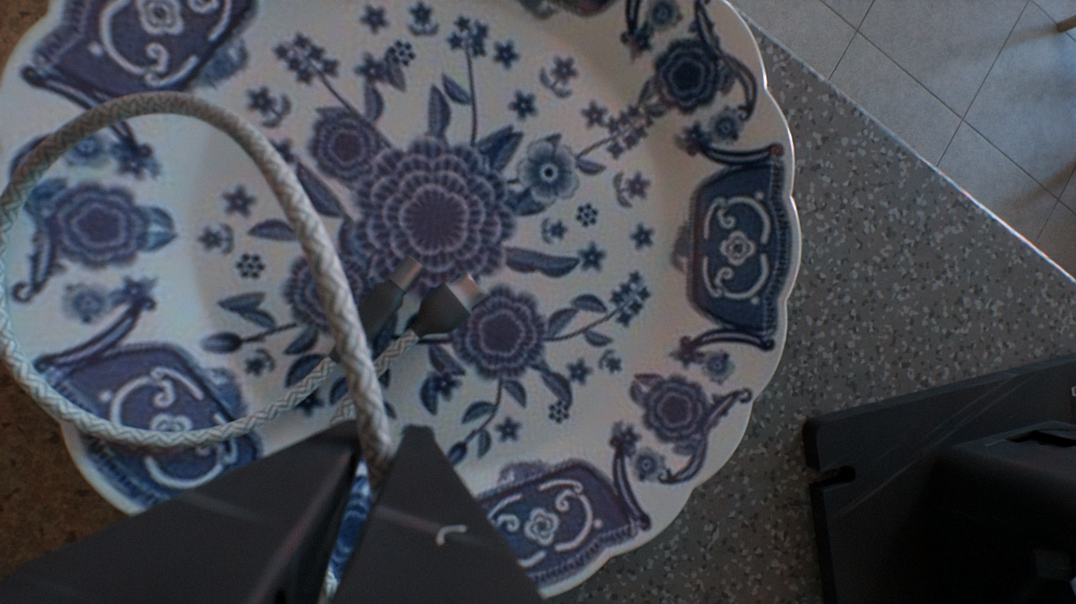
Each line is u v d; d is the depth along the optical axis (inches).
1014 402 10.08
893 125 50.87
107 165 6.78
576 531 8.30
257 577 2.63
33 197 6.51
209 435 7.07
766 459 9.58
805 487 9.76
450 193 7.95
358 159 7.65
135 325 6.98
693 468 8.56
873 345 9.87
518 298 8.26
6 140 6.37
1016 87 53.25
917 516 9.80
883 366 9.94
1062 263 55.42
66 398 6.69
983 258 10.23
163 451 7.05
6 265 6.45
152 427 7.02
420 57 7.74
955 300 10.16
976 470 9.16
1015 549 8.51
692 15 8.13
